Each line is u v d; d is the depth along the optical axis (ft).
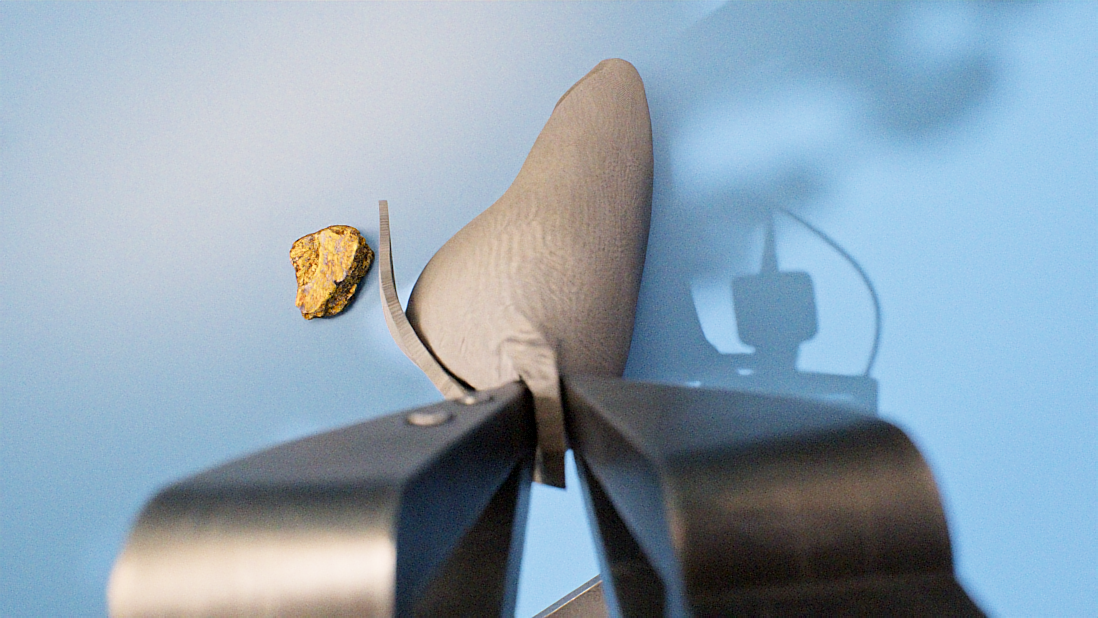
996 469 1.582
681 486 0.165
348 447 0.218
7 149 1.352
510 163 1.425
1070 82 1.492
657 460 0.172
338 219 1.413
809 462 0.167
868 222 1.495
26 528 1.438
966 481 1.580
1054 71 1.487
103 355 1.410
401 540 0.169
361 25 1.374
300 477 0.179
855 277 1.507
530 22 1.397
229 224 1.399
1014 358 1.555
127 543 0.164
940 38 1.461
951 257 1.517
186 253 1.399
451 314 0.564
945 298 1.527
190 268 1.403
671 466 0.169
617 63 1.214
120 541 1.455
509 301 0.455
